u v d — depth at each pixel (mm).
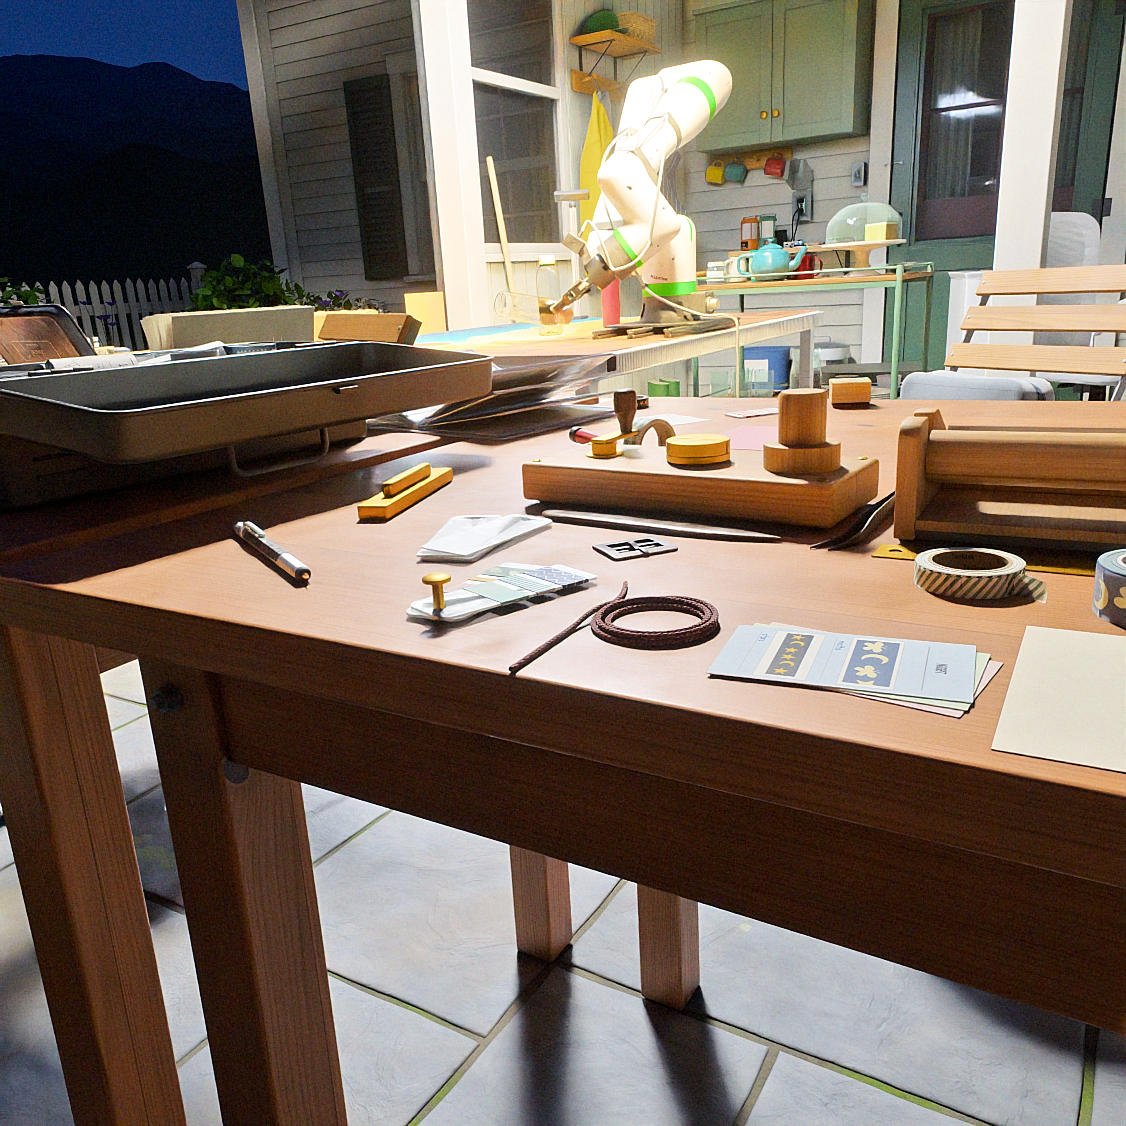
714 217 5248
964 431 481
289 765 526
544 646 370
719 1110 1068
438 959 1326
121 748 2008
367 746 489
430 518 593
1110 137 4356
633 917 1387
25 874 705
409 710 382
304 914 618
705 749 315
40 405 591
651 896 1180
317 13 6211
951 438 479
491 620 408
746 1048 1149
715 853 396
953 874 345
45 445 603
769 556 476
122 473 729
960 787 275
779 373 5048
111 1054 732
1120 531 437
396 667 380
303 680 411
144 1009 752
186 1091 1136
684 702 320
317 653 402
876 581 430
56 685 662
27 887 709
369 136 6257
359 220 6437
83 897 697
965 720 297
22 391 658
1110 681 317
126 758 1962
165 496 704
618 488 571
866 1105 1064
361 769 497
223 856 569
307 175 6608
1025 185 2662
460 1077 1135
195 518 629
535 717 349
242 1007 602
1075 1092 1071
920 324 4833
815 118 4621
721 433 836
